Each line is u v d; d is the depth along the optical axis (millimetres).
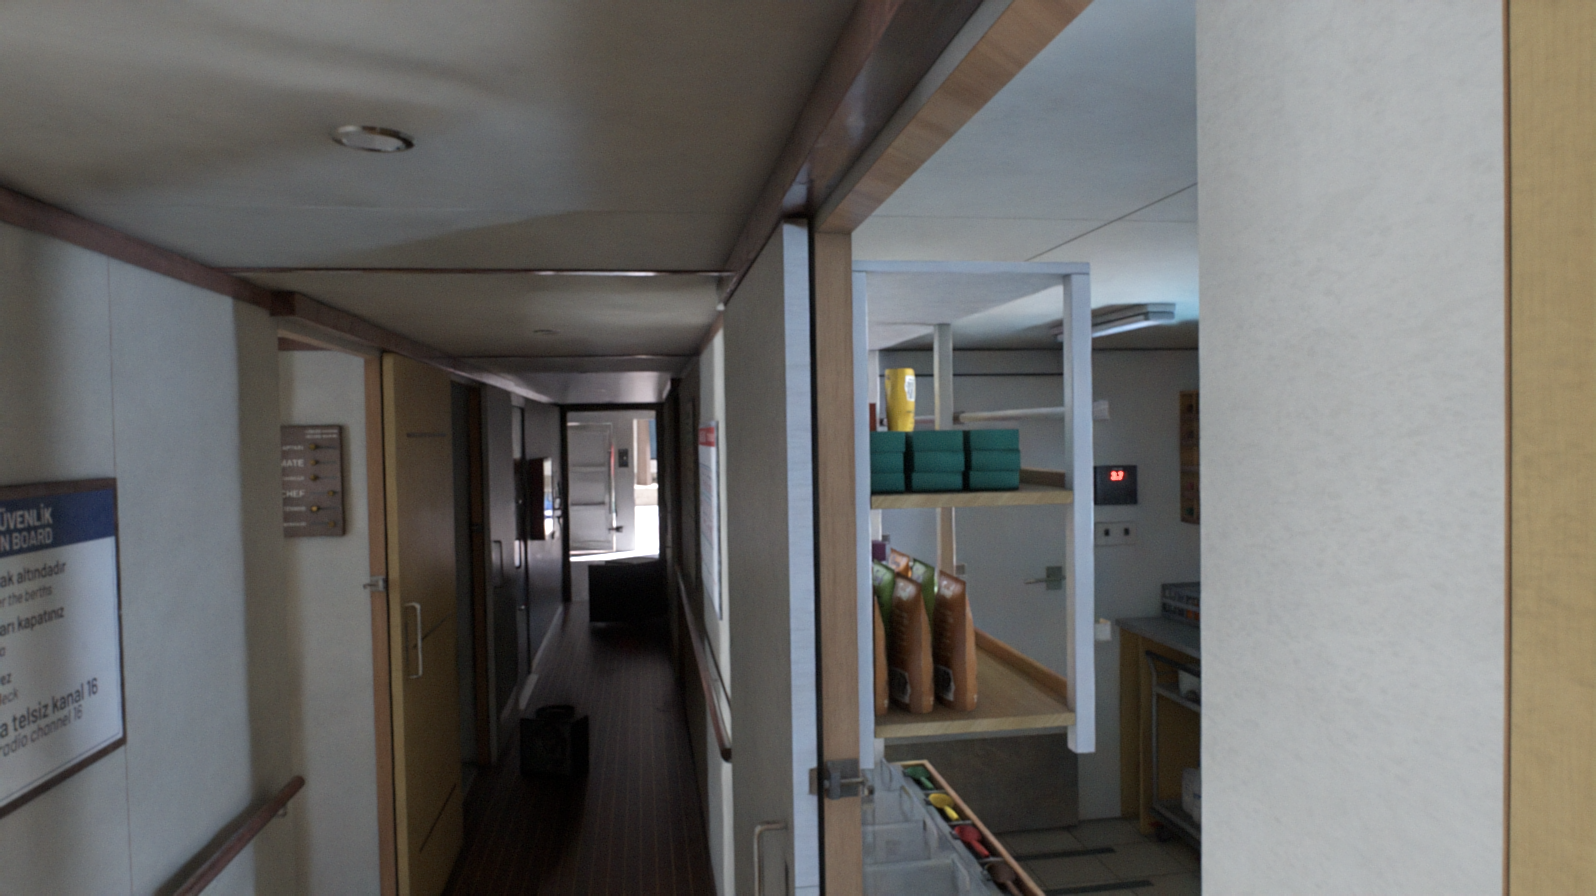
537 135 1112
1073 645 1426
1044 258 1980
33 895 1311
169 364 1735
